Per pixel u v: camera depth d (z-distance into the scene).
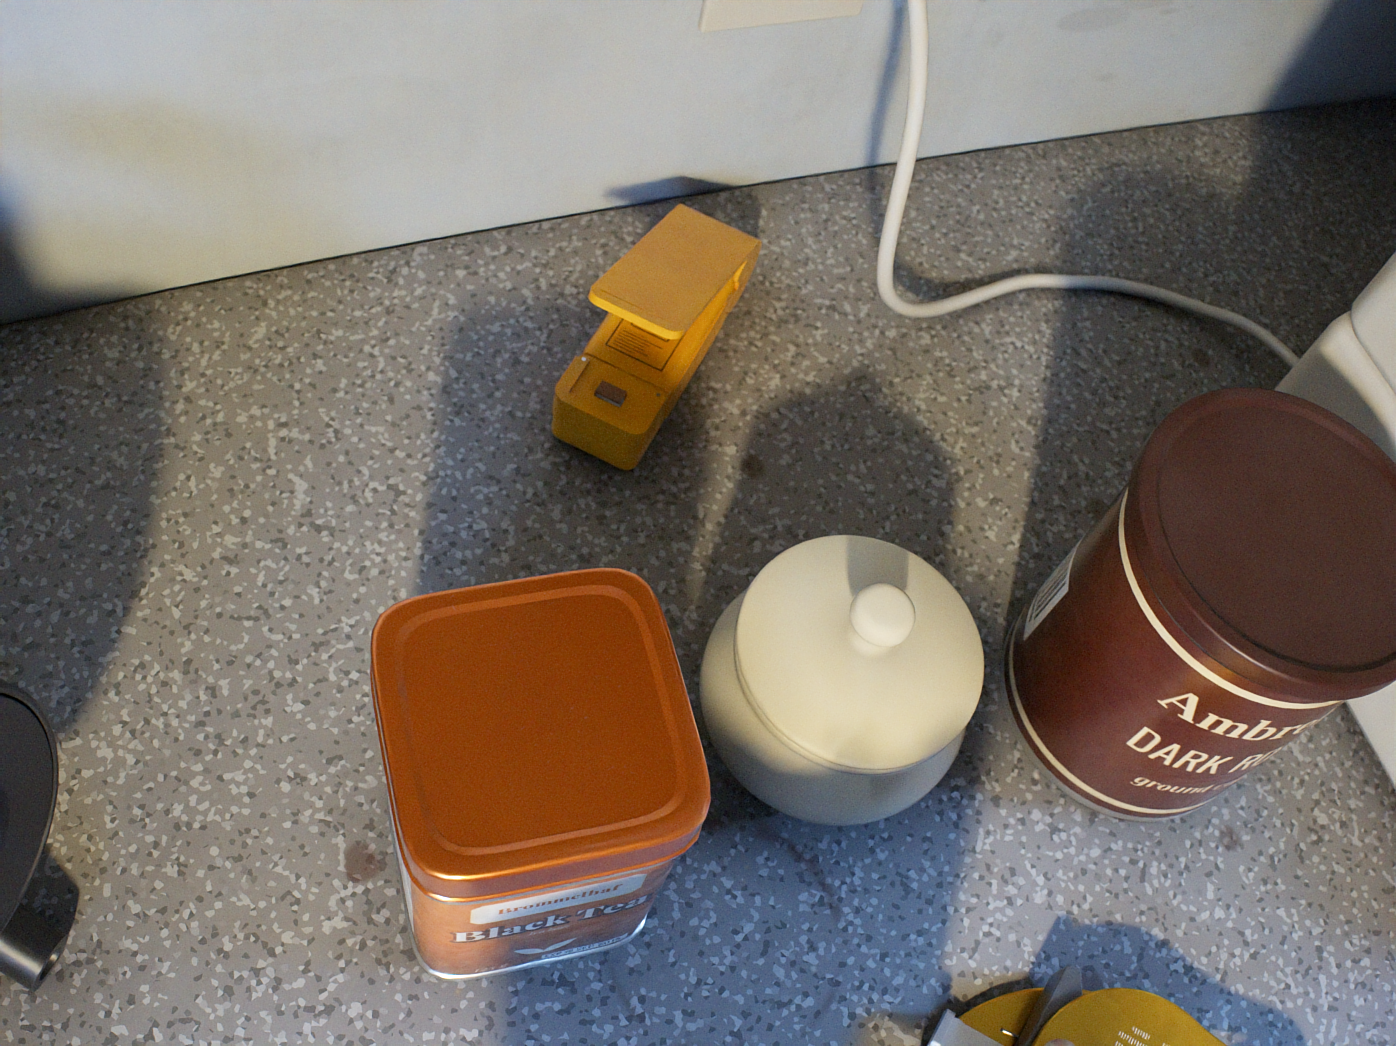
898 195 0.470
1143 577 0.395
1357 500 0.408
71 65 0.419
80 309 0.510
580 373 0.500
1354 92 0.722
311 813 0.428
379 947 0.410
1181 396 0.583
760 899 0.439
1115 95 0.647
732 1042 0.414
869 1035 0.422
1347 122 0.712
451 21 0.466
